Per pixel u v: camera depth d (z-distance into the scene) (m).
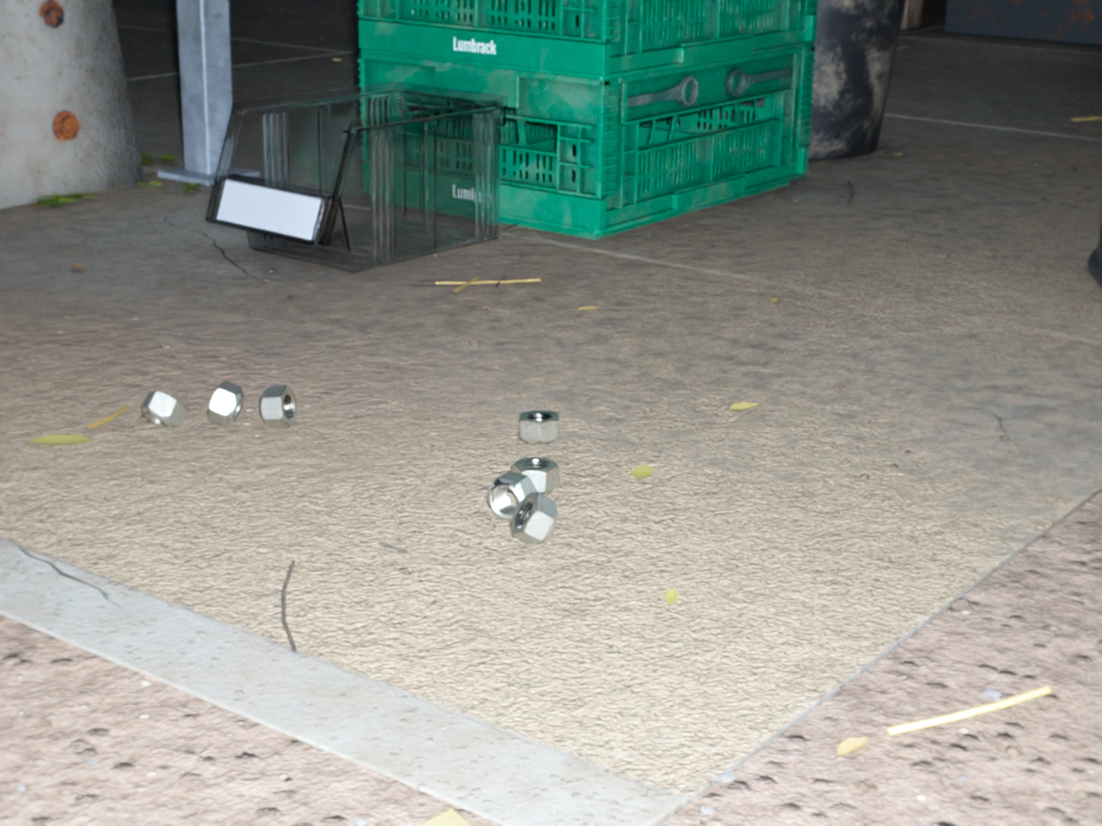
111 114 1.863
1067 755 0.745
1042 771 0.732
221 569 0.920
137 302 1.431
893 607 0.889
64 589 0.886
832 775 0.726
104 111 1.856
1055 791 0.717
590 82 1.621
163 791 0.704
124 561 0.927
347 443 1.108
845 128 2.110
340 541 0.959
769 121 1.874
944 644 0.847
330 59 2.949
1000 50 3.251
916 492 1.046
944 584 0.918
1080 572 0.932
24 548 0.936
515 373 1.263
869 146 2.151
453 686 0.799
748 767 0.731
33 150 1.791
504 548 0.953
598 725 0.766
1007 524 1.000
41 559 0.922
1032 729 0.767
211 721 0.760
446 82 1.723
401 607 0.879
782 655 0.835
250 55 2.981
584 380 1.250
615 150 1.650
